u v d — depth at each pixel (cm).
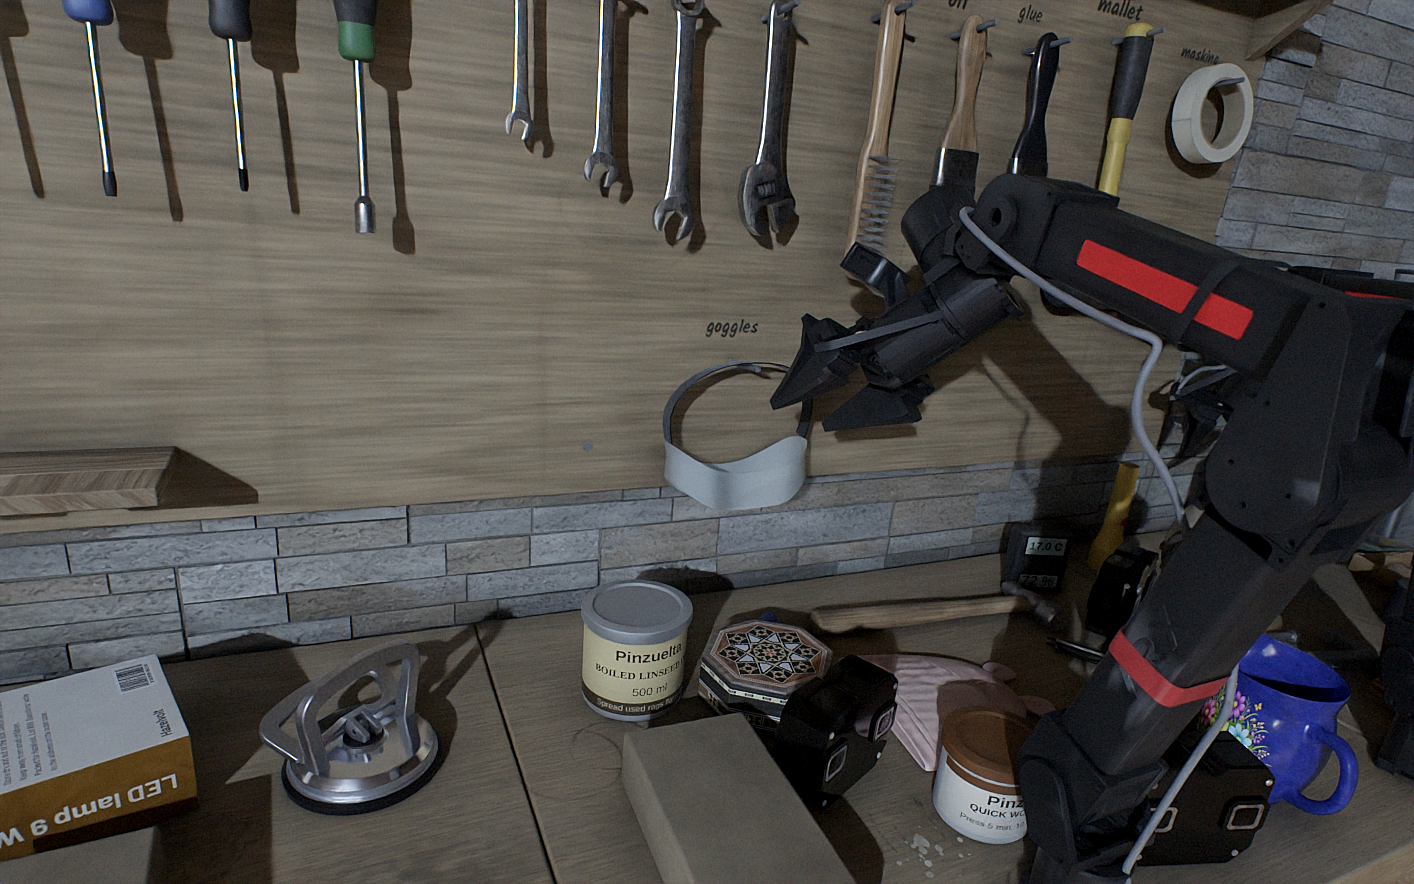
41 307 60.9
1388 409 42.2
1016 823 62.9
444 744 68.4
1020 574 106.0
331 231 67.2
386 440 74.7
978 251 57.8
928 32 83.8
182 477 68.7
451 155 69.1
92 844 49.6
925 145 88.1
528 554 88.8
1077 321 106.5
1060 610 96.1
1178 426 128.6
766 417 91.2
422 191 69.1
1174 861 62.8
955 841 63.5
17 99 56.5
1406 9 118.6
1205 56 100.5
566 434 81.9
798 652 78.2
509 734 70.9
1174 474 133.0
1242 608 43.4
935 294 62.6
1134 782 52.7
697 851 53.7
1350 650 98.1
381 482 75.8
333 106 64.4
